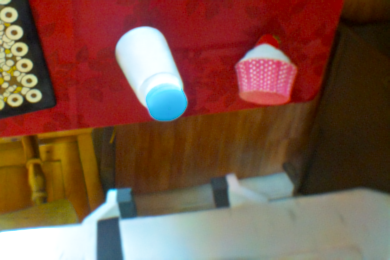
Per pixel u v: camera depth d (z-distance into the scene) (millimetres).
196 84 558
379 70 1201
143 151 1651
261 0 508
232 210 207
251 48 541
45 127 560
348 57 1326
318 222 184
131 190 263
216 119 1619
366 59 1249
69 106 549
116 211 252
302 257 170
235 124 1646
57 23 489
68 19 488
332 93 1418
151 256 188
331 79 1407
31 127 557
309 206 195
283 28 532
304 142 1751
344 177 1413
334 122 1418
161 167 1708
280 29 532
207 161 1727
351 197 194
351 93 1325
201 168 1743
